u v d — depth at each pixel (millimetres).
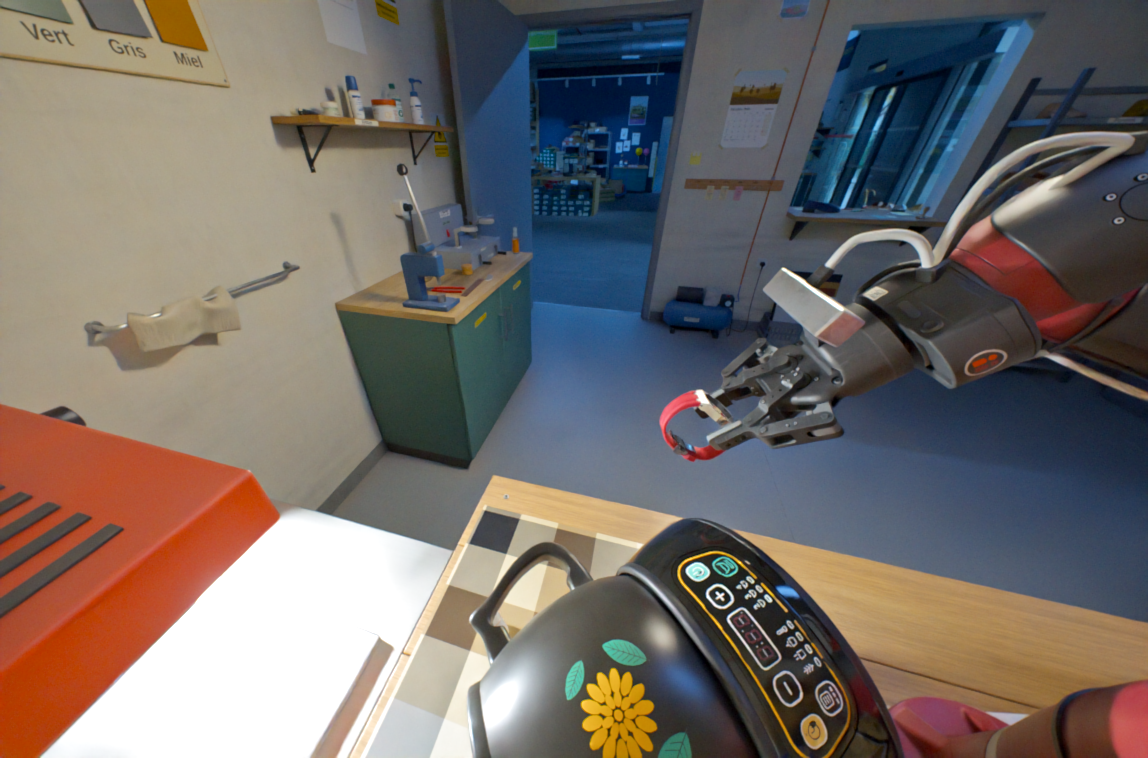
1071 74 1970
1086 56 1925
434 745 348
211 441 1085
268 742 385
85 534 216
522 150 2737
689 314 3000
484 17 1940
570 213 8388
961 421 2127
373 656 460
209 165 977
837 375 308
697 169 2659
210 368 1053
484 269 1838
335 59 1294
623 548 518
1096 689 235
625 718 217
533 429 2074
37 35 677
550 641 267
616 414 2188
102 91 773
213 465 262
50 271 741
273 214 1163
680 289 2976
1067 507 1621
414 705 373
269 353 1219
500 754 225
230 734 391
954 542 1479
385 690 385
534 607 452
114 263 829
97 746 383
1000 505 1631
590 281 4341
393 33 1539
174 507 232
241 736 389
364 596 522
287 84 1145
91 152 771
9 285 696
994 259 252
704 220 2823
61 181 738
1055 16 1885
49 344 754
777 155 2492
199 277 993
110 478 252
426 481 1753
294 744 384
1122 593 1310
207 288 1016
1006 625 436
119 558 203
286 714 404
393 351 1503
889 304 285
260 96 1074
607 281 4339
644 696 224
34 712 172
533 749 218
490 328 1719
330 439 1536
